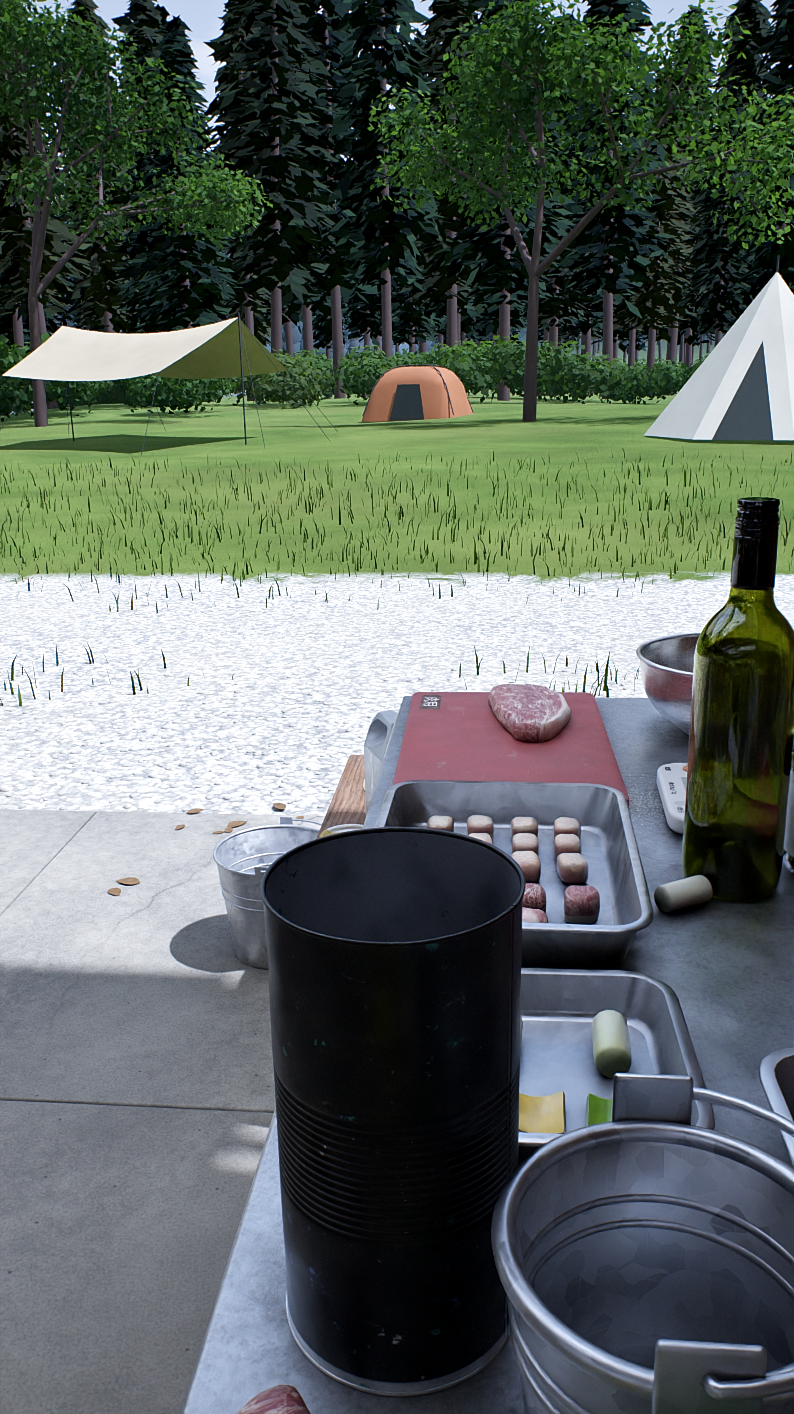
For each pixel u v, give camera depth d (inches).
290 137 1784.04
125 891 109.36
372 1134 15.69
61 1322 59.32
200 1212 66.97
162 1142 73.20
